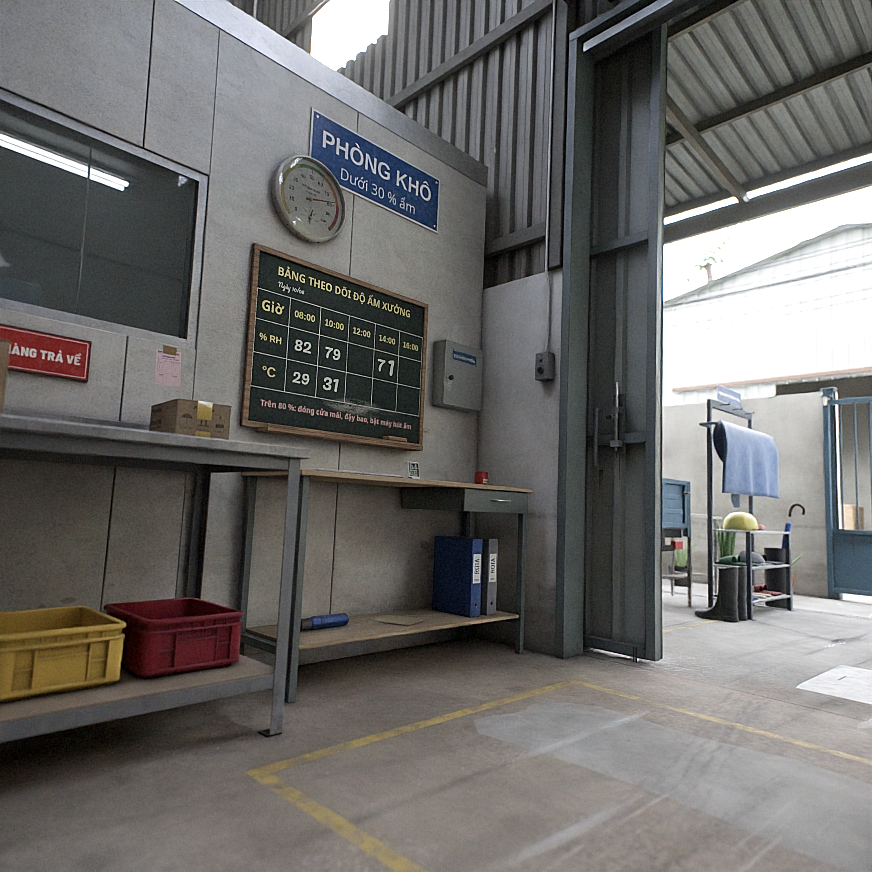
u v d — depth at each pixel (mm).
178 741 1826
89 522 2174
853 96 4748
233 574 2525
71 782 1555
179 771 1630
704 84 4787
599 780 1678
